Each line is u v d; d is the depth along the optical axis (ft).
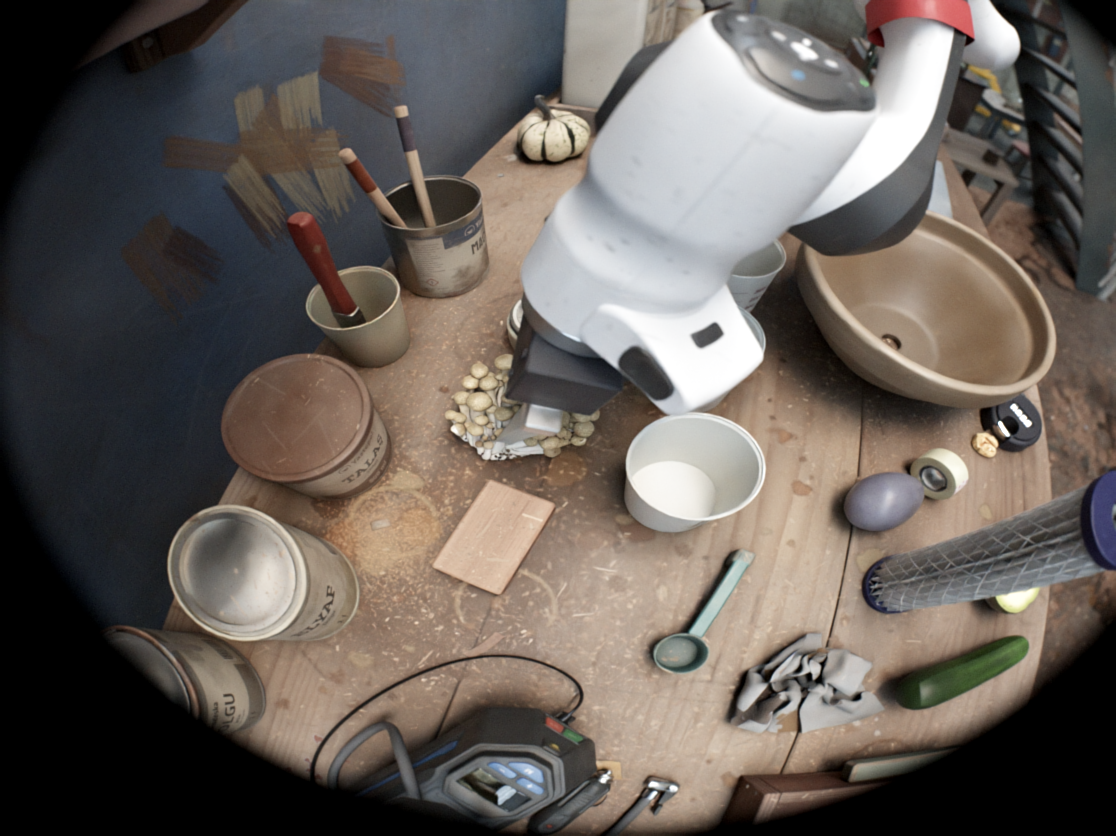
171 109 0.827
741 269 1.810
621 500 1.348
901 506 1.164
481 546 1.164
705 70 0.475
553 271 0.773
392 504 1.289
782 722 0.909
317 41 1.175
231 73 0.946
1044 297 6.100
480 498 1.249
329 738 0.791
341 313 1.370
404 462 1.375
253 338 1.448
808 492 1.378
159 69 0.726
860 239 0.834
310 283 1.673
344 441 1.098
